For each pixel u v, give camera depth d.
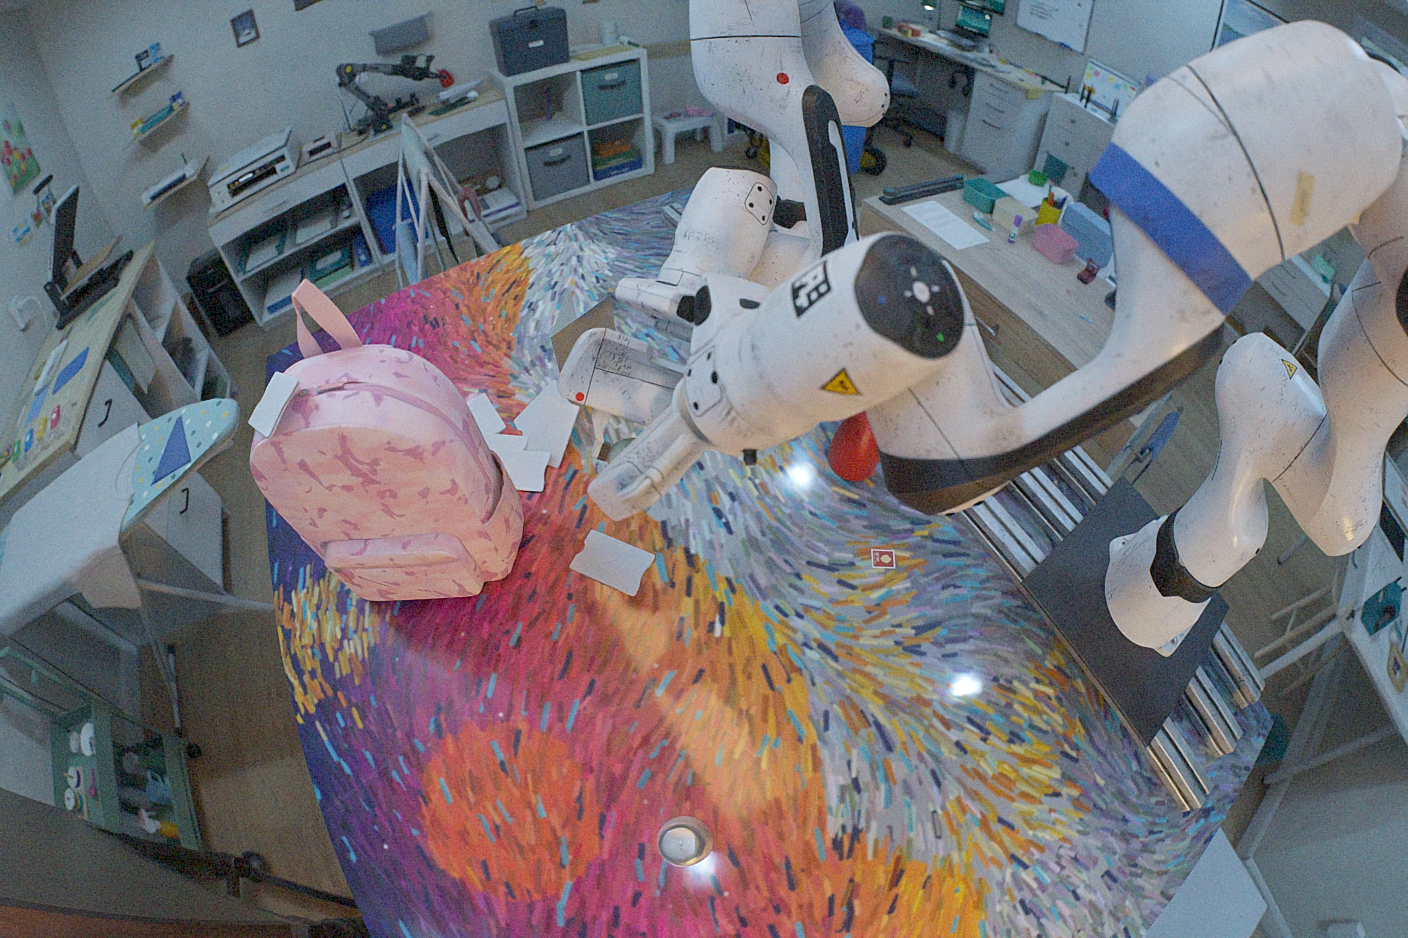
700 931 0.419
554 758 0.546
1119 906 0.343
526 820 0.499
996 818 0.462
